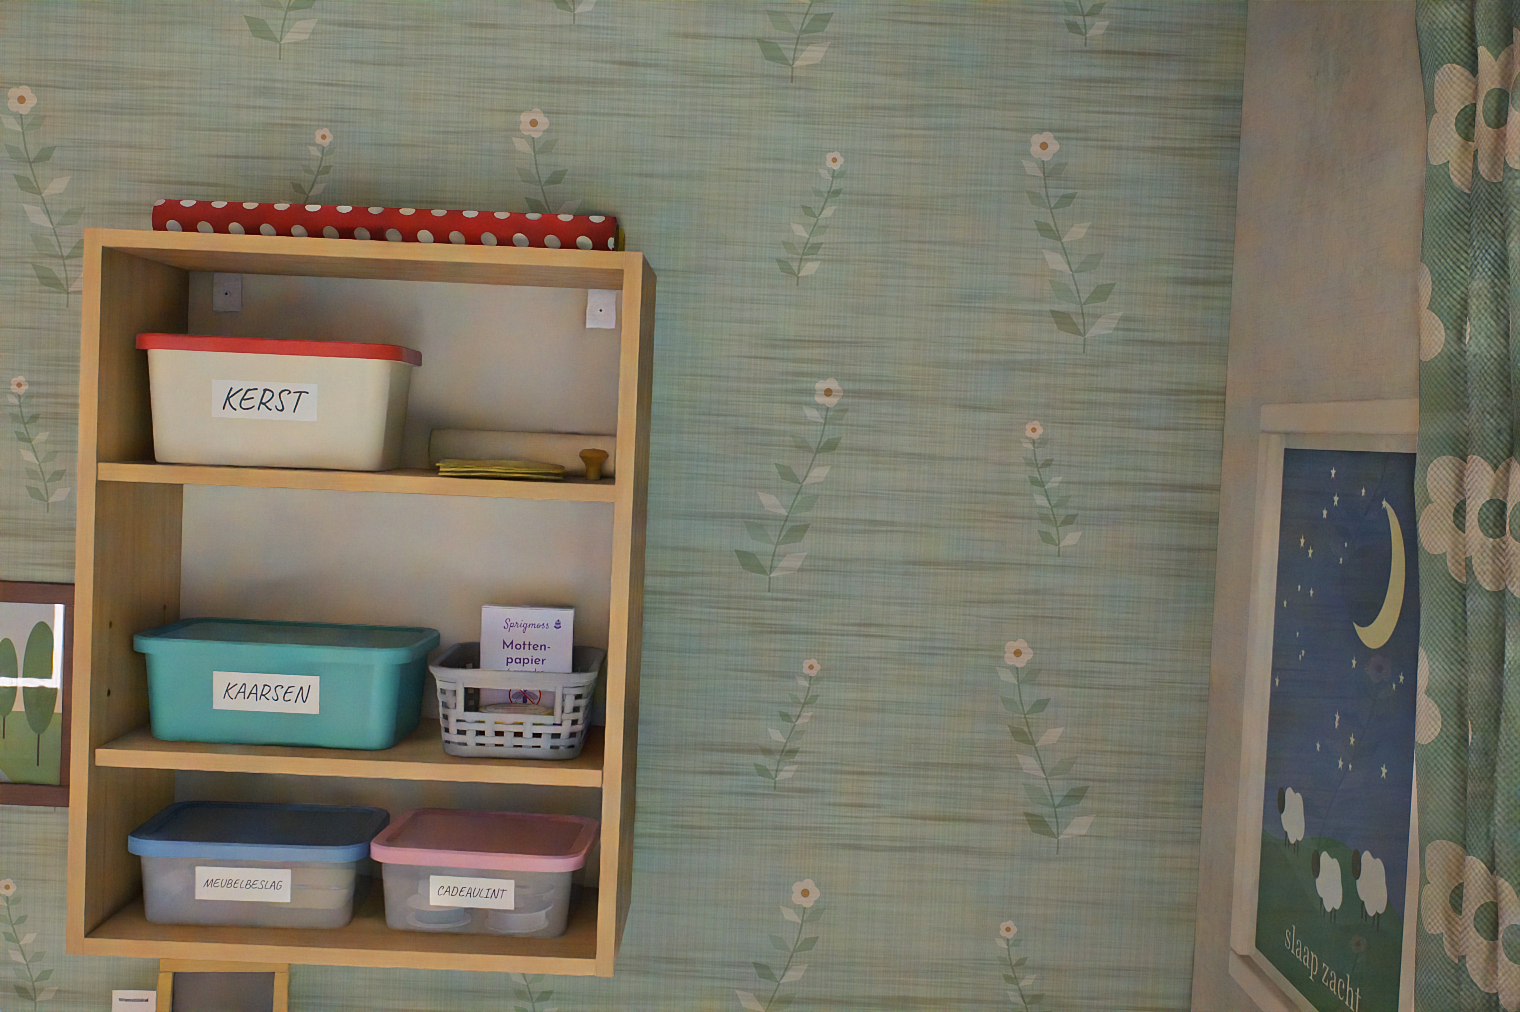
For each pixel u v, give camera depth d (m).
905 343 1.740
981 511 1.748
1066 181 1.733
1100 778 1.762
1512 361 0.667
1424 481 0.735
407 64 1.724
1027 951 1.770
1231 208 1.735
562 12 1.722
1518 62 0.659
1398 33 1.314
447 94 1.726
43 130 1.725
